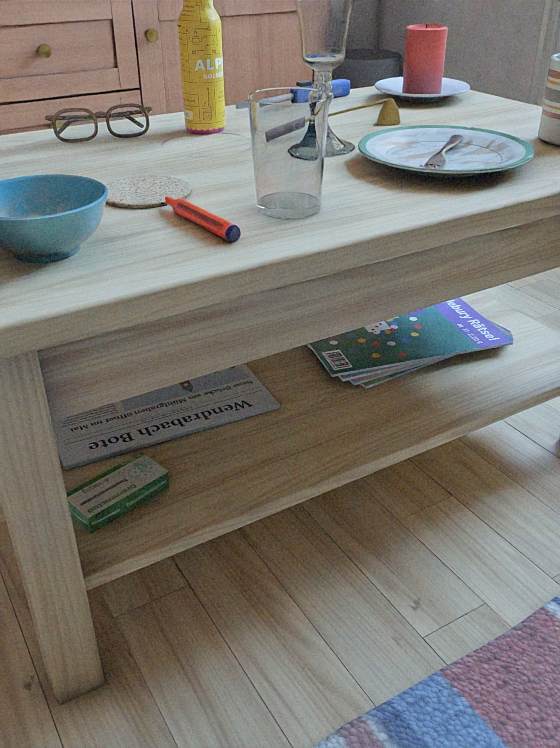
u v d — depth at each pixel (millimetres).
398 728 732
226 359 702
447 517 999
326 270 648
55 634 717
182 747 726
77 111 931
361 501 1028
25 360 573
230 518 787
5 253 631
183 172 828
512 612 862
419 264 777
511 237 833
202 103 950
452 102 1124
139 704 766
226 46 2016
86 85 1869
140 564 748
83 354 621
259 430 921
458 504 1021
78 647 741
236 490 825
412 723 736
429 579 906
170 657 814
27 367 576
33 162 866
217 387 992
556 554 940
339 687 781
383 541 962
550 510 1009
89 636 742
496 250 830
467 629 842
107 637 837
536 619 843
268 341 719
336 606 872
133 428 914
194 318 662
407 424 929
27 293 563
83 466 864
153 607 873
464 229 714
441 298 819
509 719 740
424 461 1102
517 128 983
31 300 552
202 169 837
